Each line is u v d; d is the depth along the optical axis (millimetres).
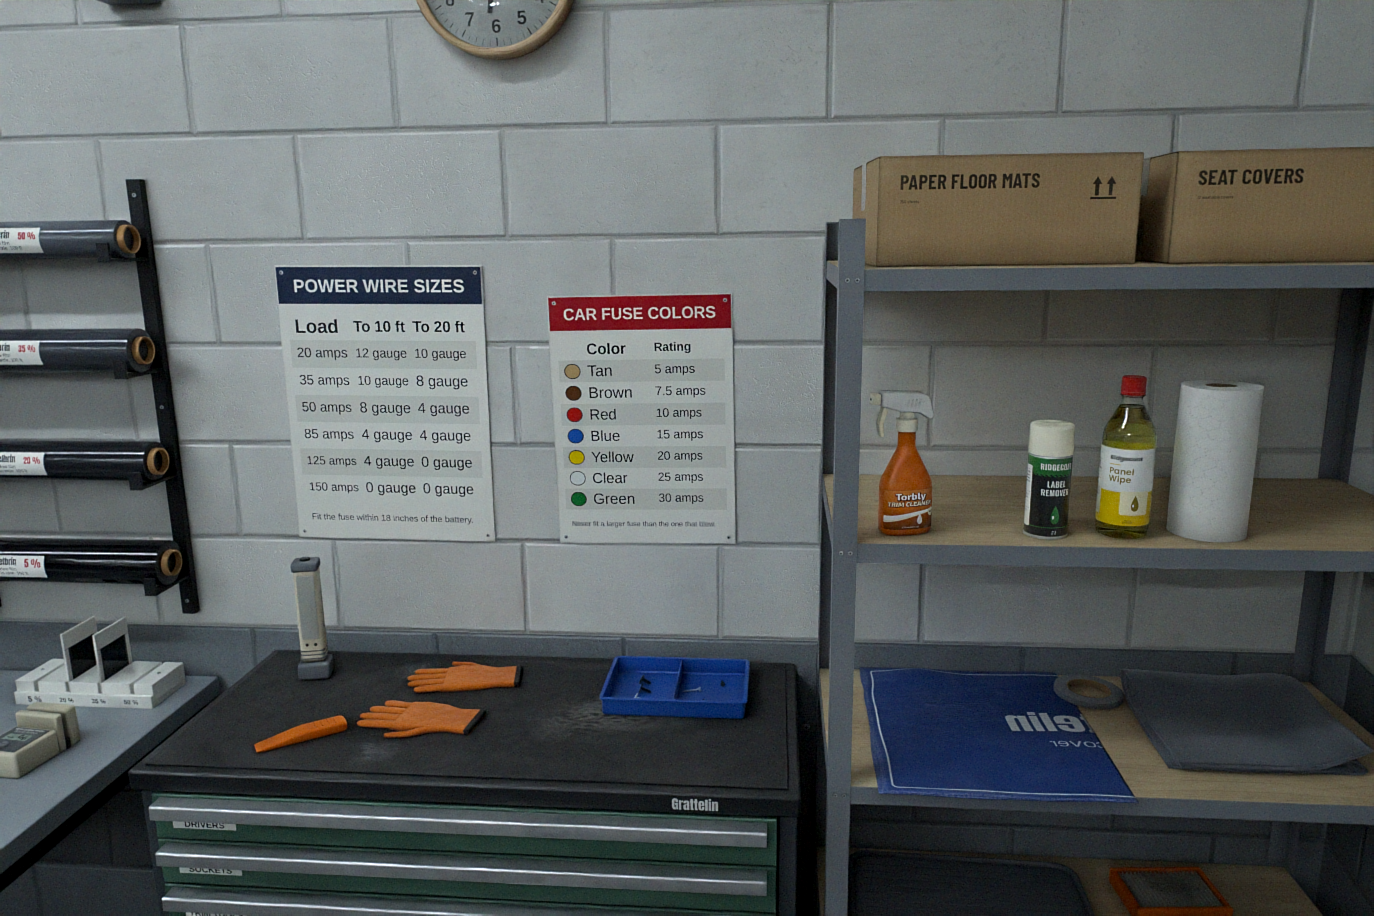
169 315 2004
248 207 1940
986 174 1441
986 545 1491
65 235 1870
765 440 1947
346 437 2021
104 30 1890
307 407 2014
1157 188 1506
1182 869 1980
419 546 2065
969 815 2084
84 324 2025
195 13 1868
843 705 1567
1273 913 1895
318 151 1903
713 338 1907
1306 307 1800
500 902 1630
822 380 1911
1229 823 2034
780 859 1587
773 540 1991
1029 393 1880
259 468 2059
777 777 1589
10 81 1929
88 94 1920
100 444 1980
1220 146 1754
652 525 2002
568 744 1701
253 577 2116
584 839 1554
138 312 2009
